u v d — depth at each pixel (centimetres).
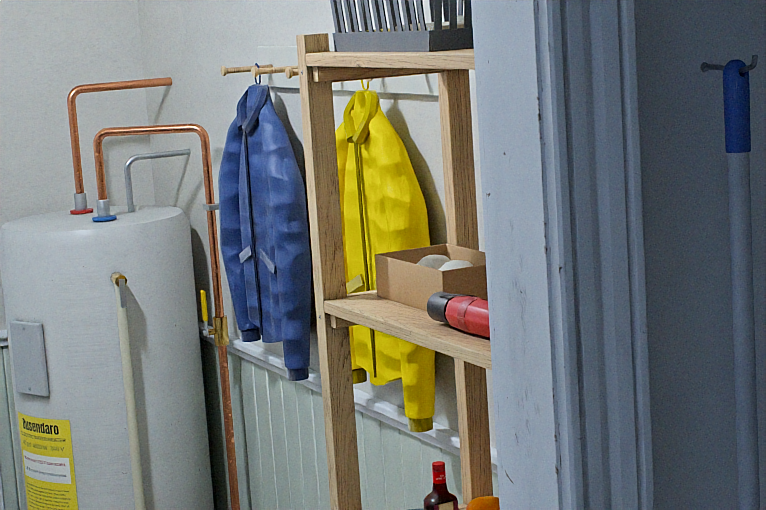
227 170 366.3
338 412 266.1
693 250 180.7
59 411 391.9
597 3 169.3
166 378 396.7
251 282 366.0
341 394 266.0
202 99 402.6
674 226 179.1
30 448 399.9
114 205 442.2
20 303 392.6
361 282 314.0
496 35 175.2
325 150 259.7
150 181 446.0
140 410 393.1
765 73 182.3
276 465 389.8
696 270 181.2
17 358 394.8
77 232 384.6
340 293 263.8
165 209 413.5
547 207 171.3
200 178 411.5
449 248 266.7
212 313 416.7
